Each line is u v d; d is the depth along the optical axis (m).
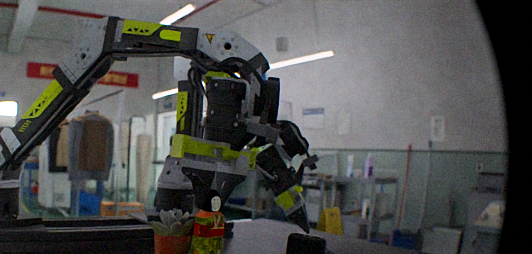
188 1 5.838
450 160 2.574
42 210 5.702
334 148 4.352
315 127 4.693
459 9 2.201
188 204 0.822
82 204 5.555
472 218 1.995
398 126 3.319
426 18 2.714
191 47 0.517
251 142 0.698
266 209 4.830
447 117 2.606
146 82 9.421
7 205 0.694
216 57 0.506
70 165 3.483
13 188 0.683
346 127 4.141
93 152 3.473
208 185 0.511
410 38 3.010
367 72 3.748
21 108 8.214
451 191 2.541
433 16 2.604
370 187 3.731
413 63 3.022
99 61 0.575
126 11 6.533
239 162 0.539
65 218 0.824
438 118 2.732
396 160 3.350
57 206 5.425
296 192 0.657
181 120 0.816
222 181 0.552
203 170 0.495
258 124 0.459
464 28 2.195
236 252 0.697
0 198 0.662
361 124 3.895
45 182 5.382
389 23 3.289
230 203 5.812
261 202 5.117
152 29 0.544
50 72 8.442
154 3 6.061
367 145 3.801
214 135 0.515
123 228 0.738
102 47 0.569
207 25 6.951
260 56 0.481
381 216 2.470
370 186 3.732
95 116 3.585
